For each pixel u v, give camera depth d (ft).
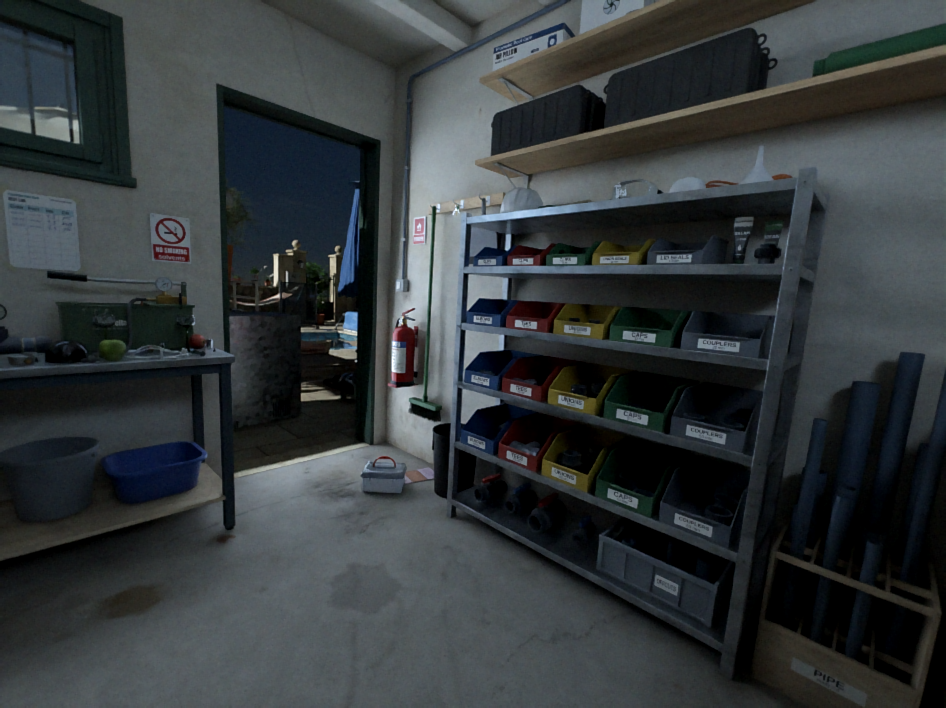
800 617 4.267
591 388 5.696
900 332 4.133
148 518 5.615
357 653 4.337
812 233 4.418
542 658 4.400
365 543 6.222
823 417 4.581
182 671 4.030
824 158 4.435
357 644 4.447
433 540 6.393
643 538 5.686
